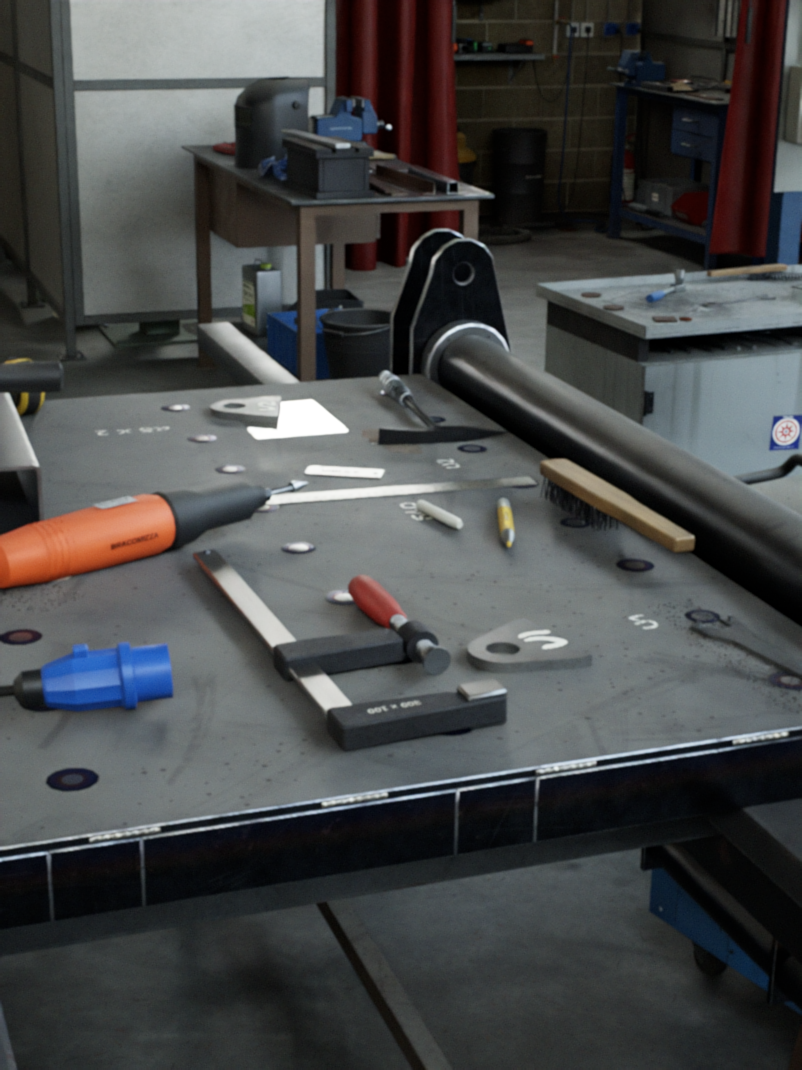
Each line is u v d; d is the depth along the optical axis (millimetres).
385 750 1365
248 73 7310
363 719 1364
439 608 1653
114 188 7273
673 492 1879
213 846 1269
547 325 5152
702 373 4752
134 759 1344
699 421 4796
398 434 2172
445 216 7843
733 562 1754
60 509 1917
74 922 1426
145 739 1378
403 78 7530
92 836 1233
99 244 7325
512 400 2265
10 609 1635
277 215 6718
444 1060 2601
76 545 1693
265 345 6891
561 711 1438
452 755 1359
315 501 1957
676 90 9696
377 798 1300
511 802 1344
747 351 4850
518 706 1447
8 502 1925
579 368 5005
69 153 7150
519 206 10974
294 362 6412
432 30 7553
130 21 7087
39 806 1271
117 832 1239
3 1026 1129
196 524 1783
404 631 1530
